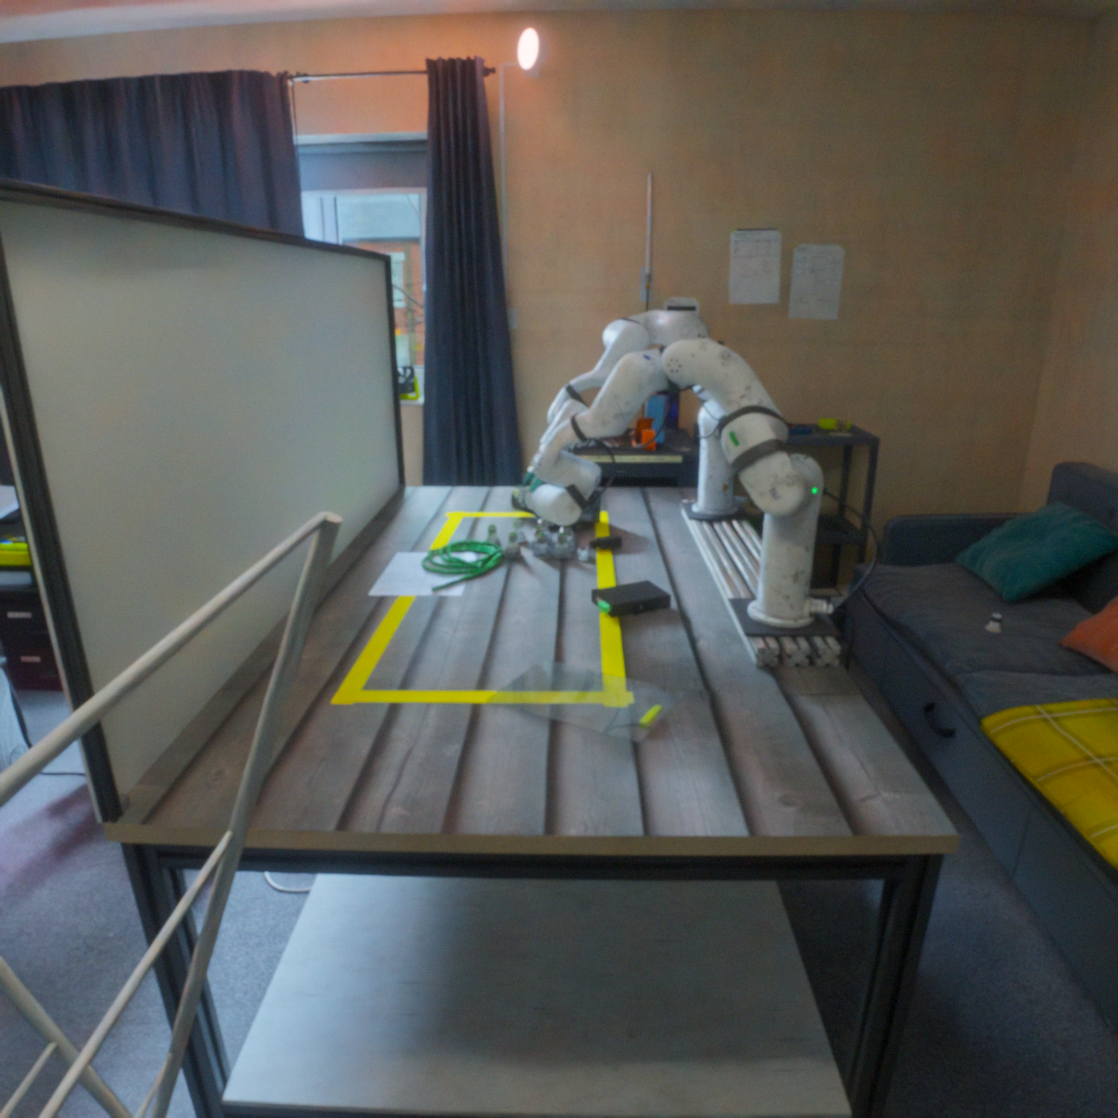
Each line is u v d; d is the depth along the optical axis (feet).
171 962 3.537
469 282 10.217
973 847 6.715
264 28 9.717
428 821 3.238
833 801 3.343
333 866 3.276
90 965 5.506
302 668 4.579
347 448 6.800
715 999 4.398
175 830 3.198
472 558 6.477
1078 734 5.786
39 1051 4.814
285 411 5.325
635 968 4.621
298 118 10.061
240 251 4.552
